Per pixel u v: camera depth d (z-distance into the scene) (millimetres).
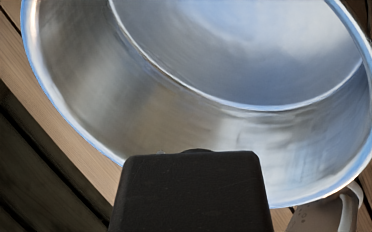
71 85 395
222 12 392
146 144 427
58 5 358
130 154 418
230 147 433
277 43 395
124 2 419
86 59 408
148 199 108
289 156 401
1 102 1114
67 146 623
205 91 462
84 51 405
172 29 423
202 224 99
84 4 393
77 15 389
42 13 340
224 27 402
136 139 425
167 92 456
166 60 451
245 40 404
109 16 427
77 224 1250
